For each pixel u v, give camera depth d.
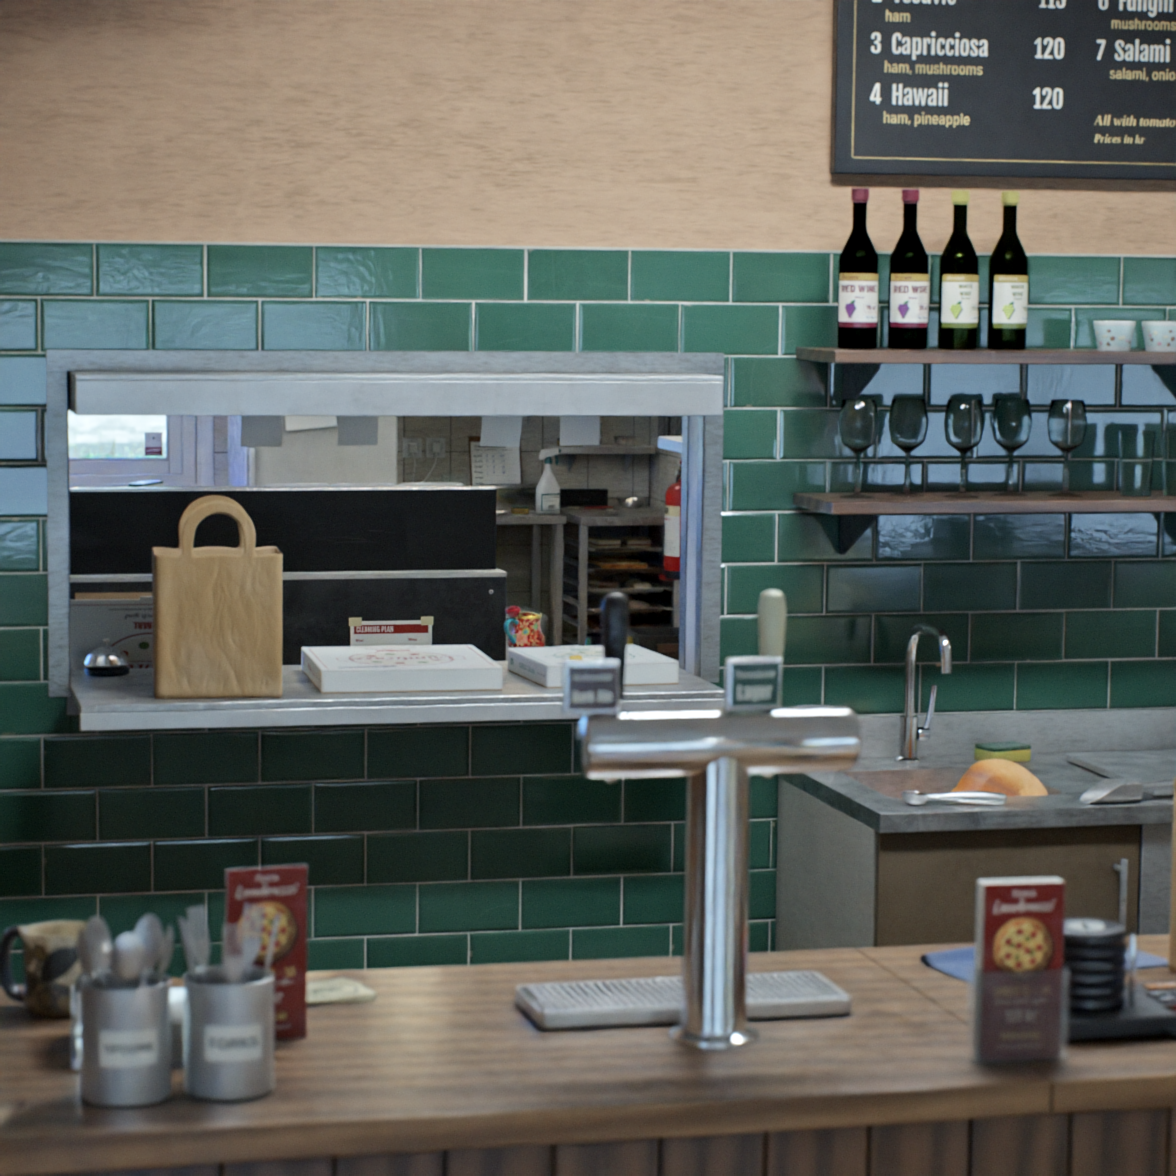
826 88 5.730
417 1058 3.510
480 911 5.731
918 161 5.746
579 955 5.787
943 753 5.906
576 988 3.761
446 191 5.577
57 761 5.511
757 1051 3.559
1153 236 5.919
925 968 3.997
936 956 4.018
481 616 7.724
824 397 5.788
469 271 5.599
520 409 5.505
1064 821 5.345
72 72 5.394
